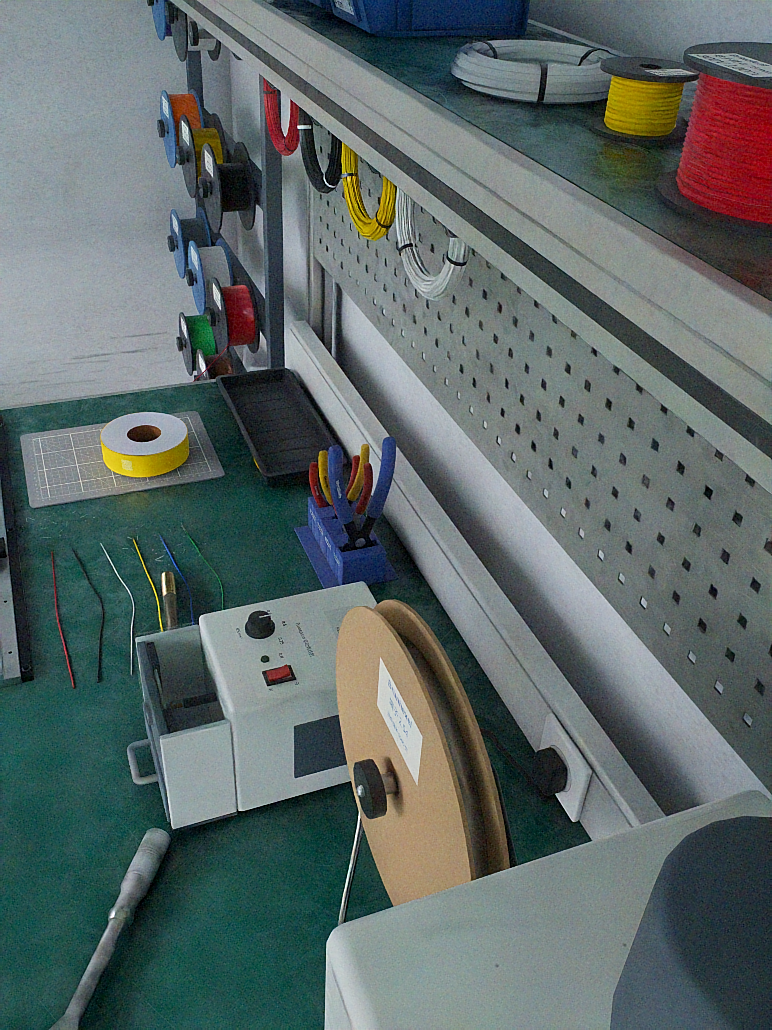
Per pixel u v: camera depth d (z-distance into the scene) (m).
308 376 1.714
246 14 0.928
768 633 0.736
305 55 0.783
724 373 0.374
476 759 0.538
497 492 1.280
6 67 2.075
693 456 0.784
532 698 1.069
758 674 0.755
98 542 1.372
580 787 0.978
